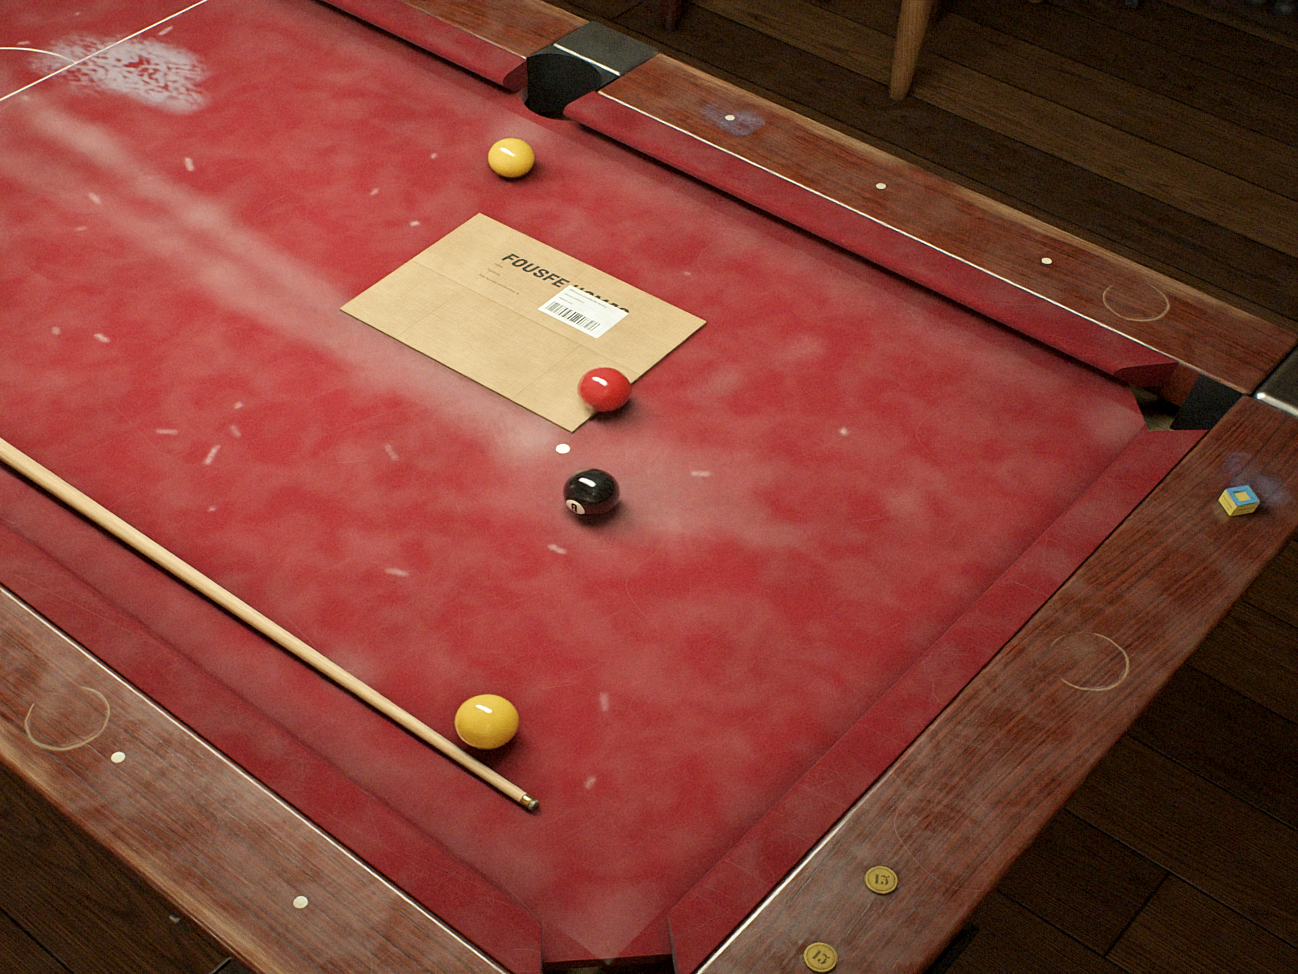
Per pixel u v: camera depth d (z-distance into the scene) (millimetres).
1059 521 1329
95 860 1961
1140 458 1374
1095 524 1324
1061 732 1187
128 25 1864
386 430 1437
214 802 1140
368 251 1601
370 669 1264
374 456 1416
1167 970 1881
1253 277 2706
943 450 1428
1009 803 1146
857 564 1340
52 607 1255
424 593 1315
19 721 1183
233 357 1497
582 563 1338
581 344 1508
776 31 3186
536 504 1381
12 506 1373
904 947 1072
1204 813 2021
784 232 1627
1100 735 1185
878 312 1549
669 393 1472
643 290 1566
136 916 1912
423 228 1625
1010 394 1476
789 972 1060
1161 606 1266
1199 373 1448
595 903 1133
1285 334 1477
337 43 1844
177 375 1481
